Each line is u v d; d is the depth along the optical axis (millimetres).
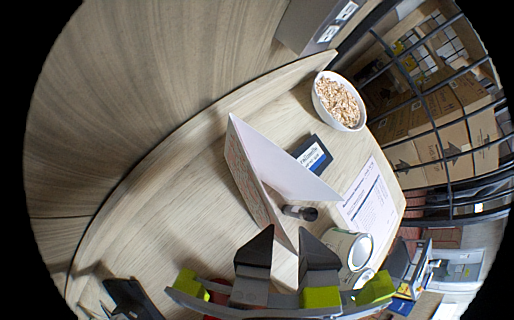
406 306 879
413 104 533
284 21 116
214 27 81
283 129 307
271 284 213
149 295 151
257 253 96
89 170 70
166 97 111
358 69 995
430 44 362
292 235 268
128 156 120
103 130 68
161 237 196
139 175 134
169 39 63
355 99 345
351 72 1066
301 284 89
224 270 217
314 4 82
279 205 273
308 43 121
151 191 187
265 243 110
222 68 140
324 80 315
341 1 66
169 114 135
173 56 79
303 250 106
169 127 154
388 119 699
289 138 307
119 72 50
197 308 63
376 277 71
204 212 231
